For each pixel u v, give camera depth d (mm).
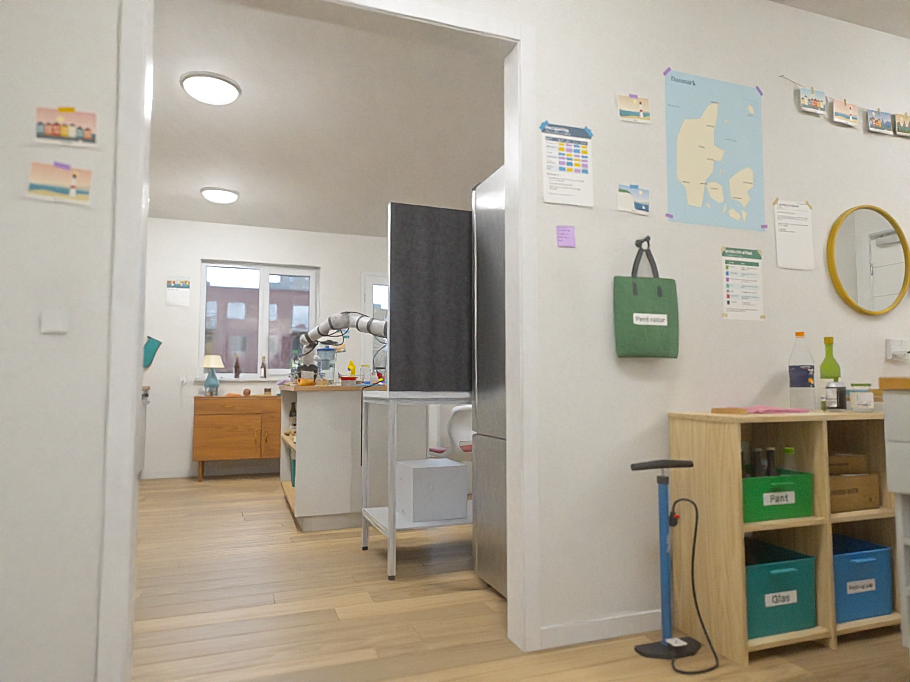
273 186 5096
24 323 1627
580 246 2243
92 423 1666
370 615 2385
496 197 2653
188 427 6041
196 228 6183
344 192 5252
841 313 2687
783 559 2256
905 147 2900
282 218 6071
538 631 2074
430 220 2971
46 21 1690
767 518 2075
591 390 2221
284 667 1951
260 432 5839
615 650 2072
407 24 2095
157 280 6028
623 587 2215
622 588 2213
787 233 2602
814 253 2653
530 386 2123
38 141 1660
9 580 1581
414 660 1997
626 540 2232
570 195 2236
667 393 2337
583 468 2189
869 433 2382
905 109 2916
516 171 2191
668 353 2279
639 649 2044
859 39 2835
